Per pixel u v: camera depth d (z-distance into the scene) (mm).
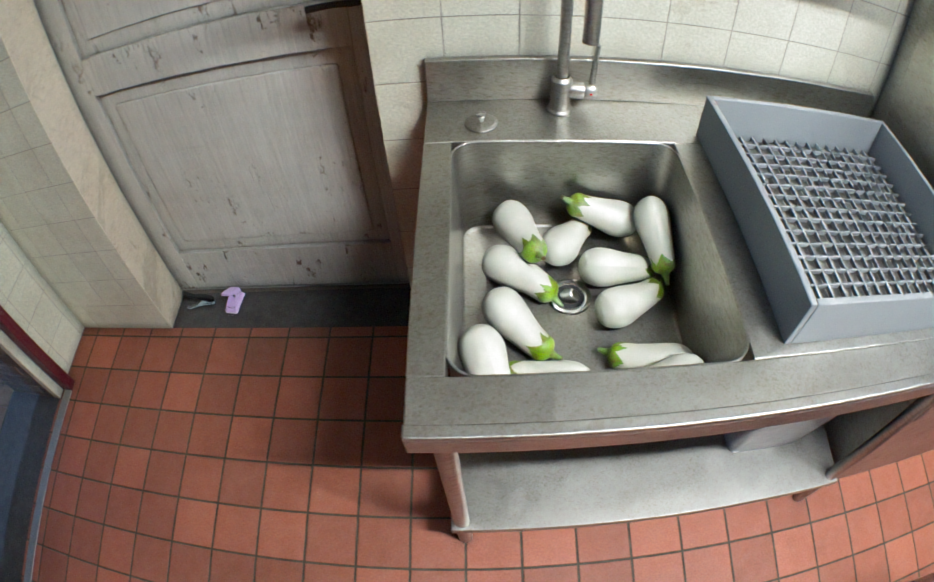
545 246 985
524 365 884
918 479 1283
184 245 1709
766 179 917
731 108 927
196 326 1786
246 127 1333
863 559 1161
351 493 1423
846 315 639
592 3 648
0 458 1394
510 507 1204
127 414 1558
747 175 791
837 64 952
